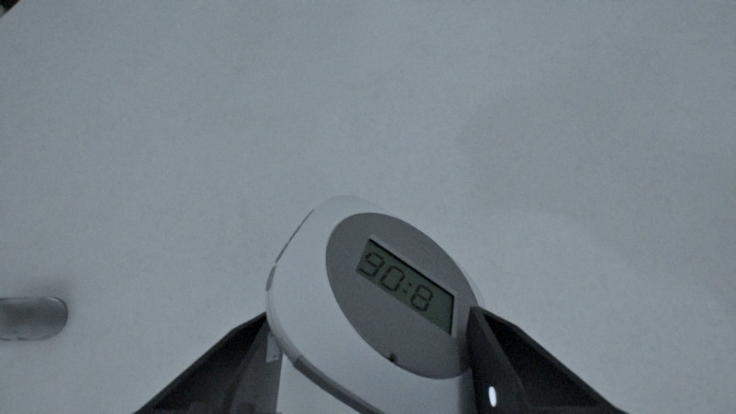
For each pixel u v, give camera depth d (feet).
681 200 1.206
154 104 1.477
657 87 1.326
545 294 1.157
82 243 1.331
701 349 1.080
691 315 1.107
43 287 1.295
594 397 0.312
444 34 1.462
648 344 1.094
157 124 1.449
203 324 1.215
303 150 1.366
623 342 1.101
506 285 1.174
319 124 1.392
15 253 1.341
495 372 0.329
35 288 1.296
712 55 1.344
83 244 1.329
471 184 1.278
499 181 1.273
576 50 1.395
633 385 1.067
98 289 1.277
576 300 1.145
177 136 1.427
